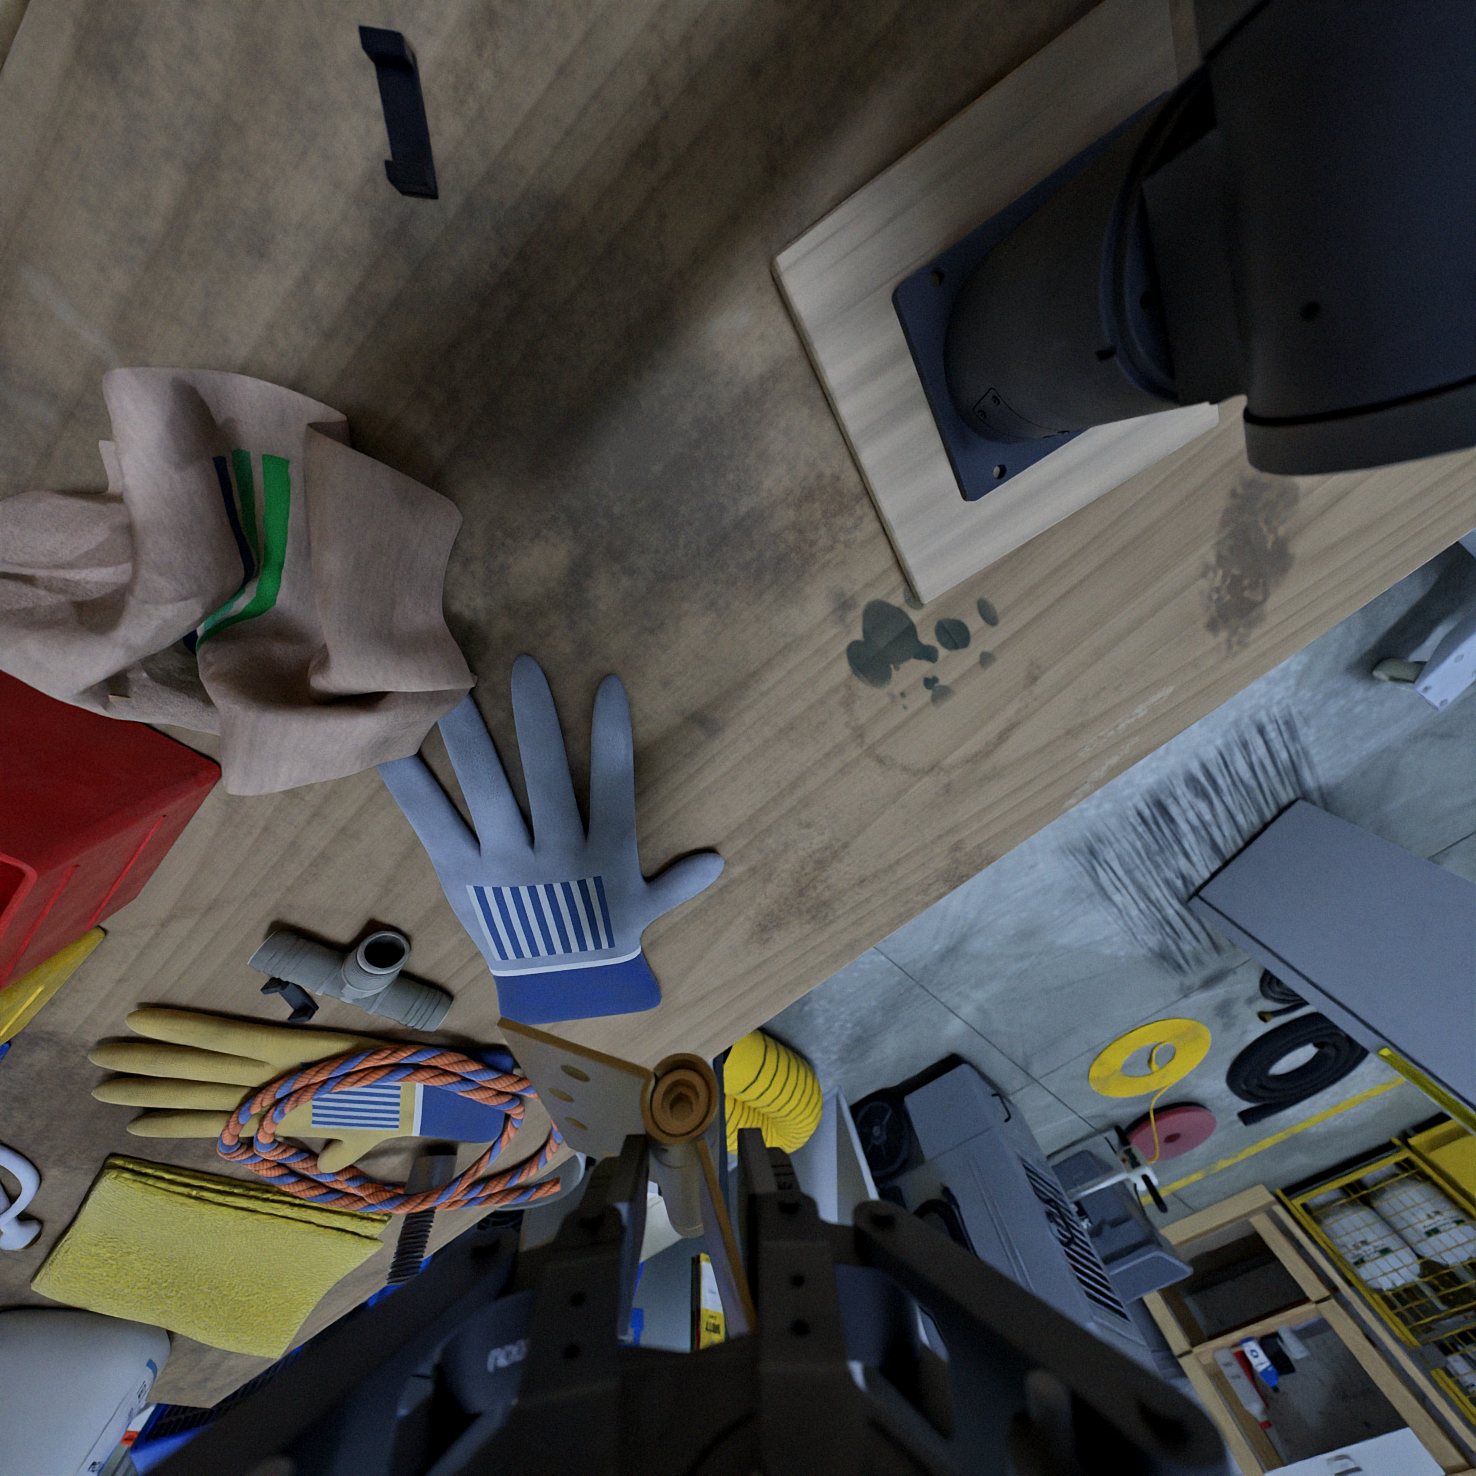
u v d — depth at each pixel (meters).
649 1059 0.357
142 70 0.142
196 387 0.152
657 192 0.163
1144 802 1.429
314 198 0.156
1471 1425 2.265
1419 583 1.215
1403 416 0.081
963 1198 1.549
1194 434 0.204
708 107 0.156
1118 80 0.156
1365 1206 2.618
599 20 0.146
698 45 0.151
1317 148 0.073
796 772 0.266
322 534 0.157
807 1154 1.831
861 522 0.214
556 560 0.208
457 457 0.189
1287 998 1.907
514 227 0.164
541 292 0.171
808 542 0.216
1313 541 0.240
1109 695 0.265
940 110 0.162
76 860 0.179
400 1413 0.578
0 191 0.149
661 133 0.158
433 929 0.286
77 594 0.159
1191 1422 0.060
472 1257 0.089
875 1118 1.864
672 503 0.204
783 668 0.240
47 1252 0.382
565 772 0.241
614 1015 0.333
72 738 0.196
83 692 0.159
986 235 0.166
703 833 0.277
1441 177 0.066
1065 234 0.120
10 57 0.138
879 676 0.247
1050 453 0.197
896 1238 0.092
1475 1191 2.324
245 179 0.153
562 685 0.232
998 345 0.149
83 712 0.204
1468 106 0.062
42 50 0.138
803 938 0.320
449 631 0.199
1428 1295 2.351
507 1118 0.370
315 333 0.170
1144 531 0.229
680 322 0.179
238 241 0.158
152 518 0.151
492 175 0.158
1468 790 1.547
